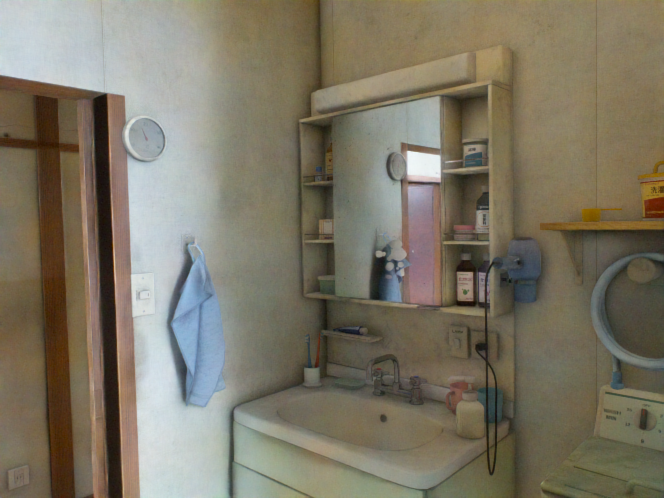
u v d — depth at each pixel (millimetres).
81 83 1390
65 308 2524
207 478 1695
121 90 1470
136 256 1508
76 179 2566
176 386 1608
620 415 1282
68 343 2538
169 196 1583
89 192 1519
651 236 1336
